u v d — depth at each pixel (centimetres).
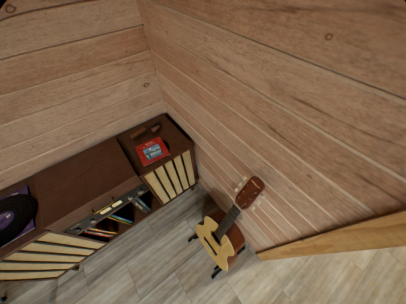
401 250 136.5
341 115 33.5
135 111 118.0
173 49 74.2
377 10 23.1
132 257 139.2
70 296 125.8
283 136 48.9
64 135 99.3
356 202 40.9
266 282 126.6
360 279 126.3
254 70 44.9
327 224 53.1
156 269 133.7
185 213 159.7
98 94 95.8
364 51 26.2
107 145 109.2
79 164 100.9
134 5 79.8
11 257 81.4
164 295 124.0
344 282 125.5
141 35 89.5
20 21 63.1
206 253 139.3
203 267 133.5
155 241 145.9
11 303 124.2
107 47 84.0
